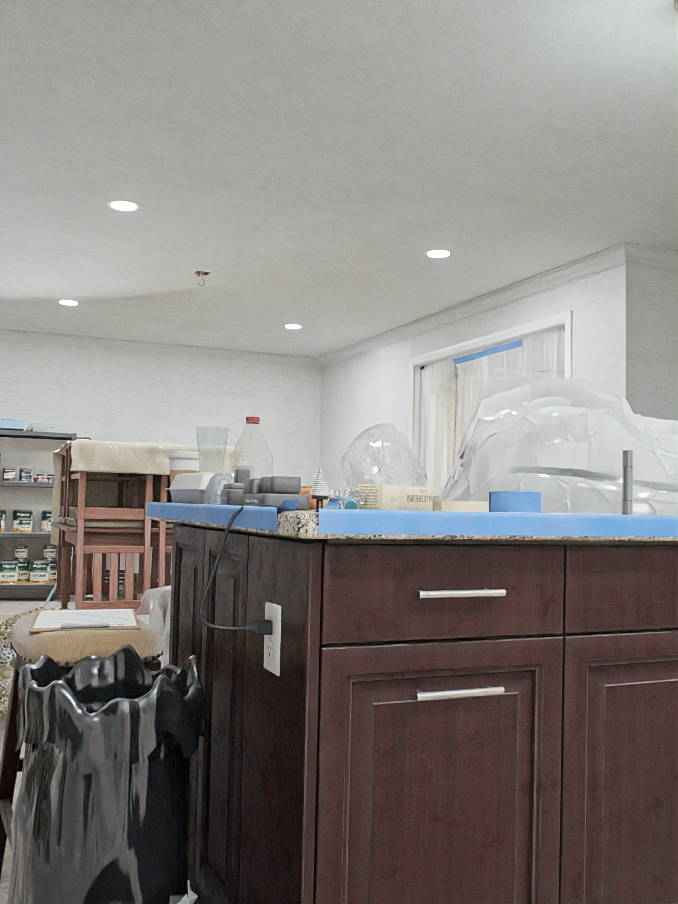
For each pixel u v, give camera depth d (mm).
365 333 7783
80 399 8283
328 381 9094
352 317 7129
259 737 1529
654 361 5096
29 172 4083
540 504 1845
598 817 1552
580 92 3167
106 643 1830
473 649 1456
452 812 1430
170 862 1486
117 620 1987
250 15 2716
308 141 3668
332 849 1341
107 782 1437
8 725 2067
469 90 3178
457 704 1443
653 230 4713
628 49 2856
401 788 1396
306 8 2670
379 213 4561
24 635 1870
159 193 4335
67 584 5753
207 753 1854
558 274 5515
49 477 8006
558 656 1523
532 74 3045
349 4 2643
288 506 1400
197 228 4884
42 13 2723
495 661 1472
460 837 1434
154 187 4252
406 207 4458
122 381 8447
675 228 4668
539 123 3436
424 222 4688
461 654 1446
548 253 5198
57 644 1798
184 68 3063
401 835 1392
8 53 2976
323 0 2625
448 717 1435
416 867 1400
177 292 6407
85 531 4995
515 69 3014
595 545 1568
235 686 1701
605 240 4914
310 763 1335
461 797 1438
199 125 3533
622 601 1583
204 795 1851
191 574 2031
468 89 3170
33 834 1461
